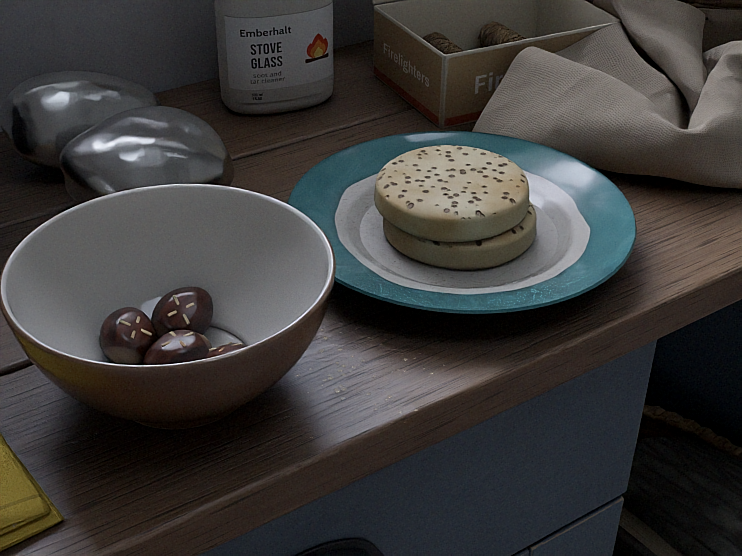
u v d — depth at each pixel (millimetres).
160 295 551
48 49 757
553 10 850
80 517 452
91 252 537
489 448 592
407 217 584
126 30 784
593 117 685
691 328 1291
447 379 530
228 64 746
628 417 663
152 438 493
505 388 539
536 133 700
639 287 597
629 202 673
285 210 531
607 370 623
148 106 649
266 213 540
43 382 524
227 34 733
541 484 642
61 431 496
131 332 514
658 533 1135
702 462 1177
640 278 604
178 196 548
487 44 841
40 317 502
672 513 1137
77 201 640
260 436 495
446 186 599
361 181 662
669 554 1091
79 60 774
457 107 749
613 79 699
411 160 623
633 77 754
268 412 508
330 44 763
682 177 677
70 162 607
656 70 756
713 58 778
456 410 524
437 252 589
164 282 553
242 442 491
